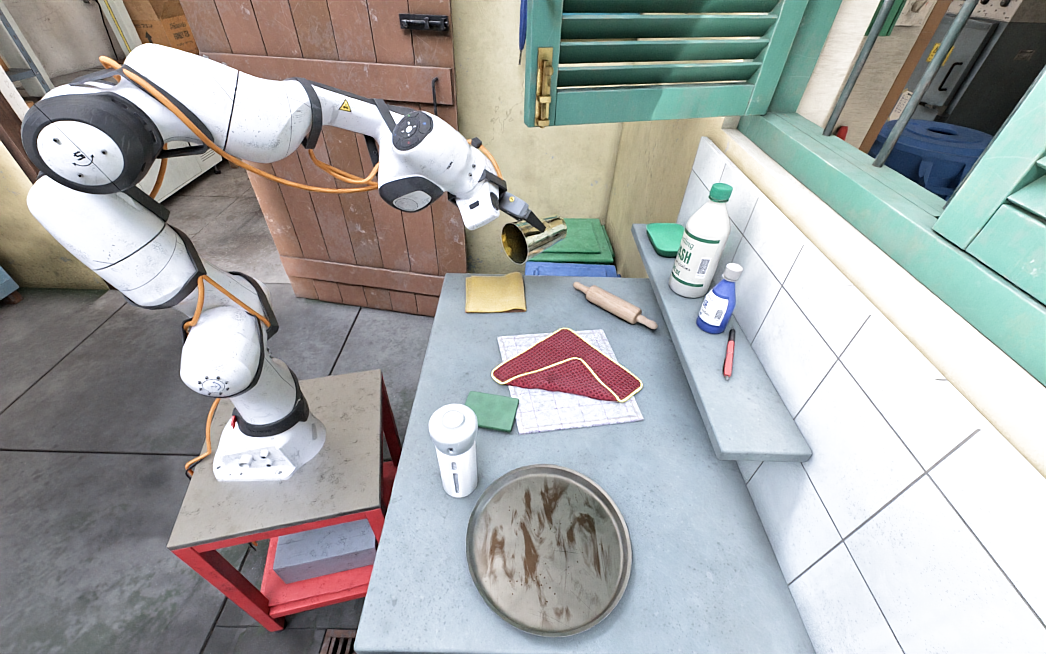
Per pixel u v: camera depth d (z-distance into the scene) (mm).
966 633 365
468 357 925
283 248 2068
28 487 1463
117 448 1583
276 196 1882
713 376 651
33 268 2219
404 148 640
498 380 867
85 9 2936
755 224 706
